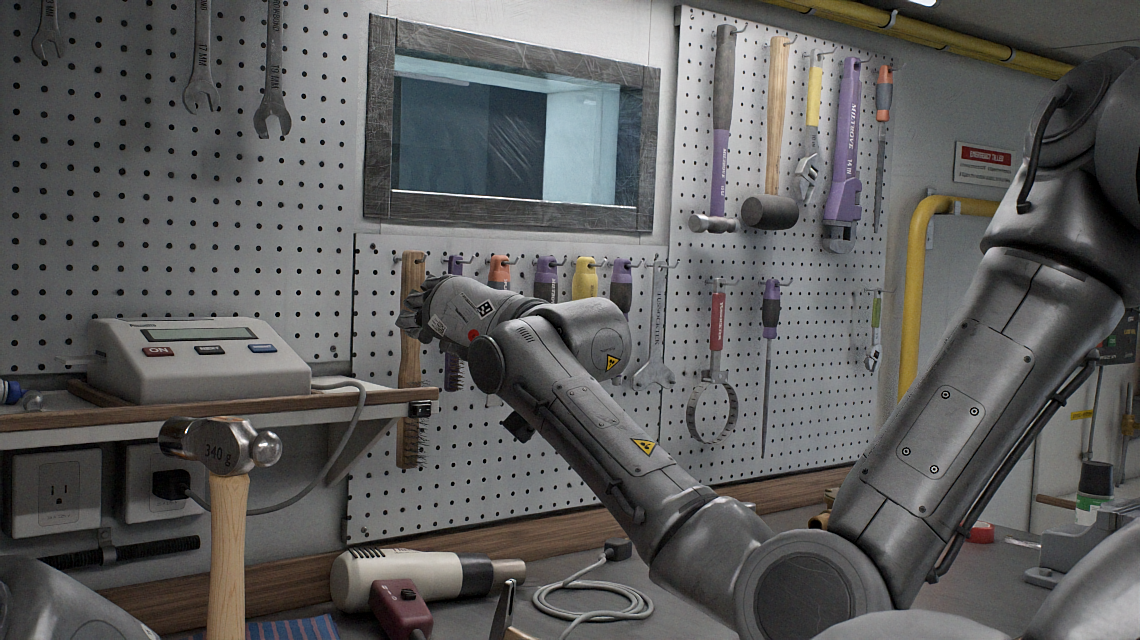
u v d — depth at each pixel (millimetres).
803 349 1908
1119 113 665
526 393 868
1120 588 296
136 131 1146
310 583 1325
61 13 1090
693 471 1750
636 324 1641
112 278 1143
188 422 728
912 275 2072
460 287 1061
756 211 1730
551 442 868
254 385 1058
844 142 1878
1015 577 1577
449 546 1455
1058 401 727
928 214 2070
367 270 1337
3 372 1083
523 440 980
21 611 395
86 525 1125
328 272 1304
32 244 1090
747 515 767
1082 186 706
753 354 1822
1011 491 2472
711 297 1743
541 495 1548
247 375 1052
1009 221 740
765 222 1731
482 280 1450
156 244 1169
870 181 1994
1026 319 710
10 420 903
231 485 715
